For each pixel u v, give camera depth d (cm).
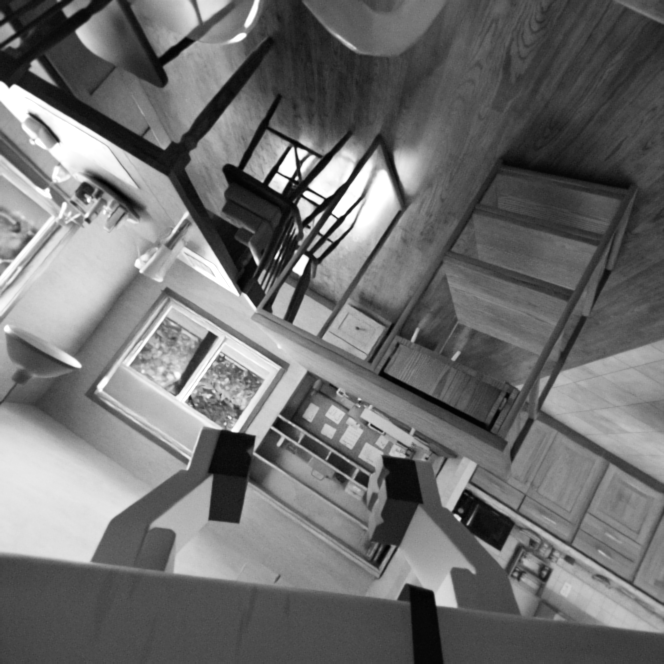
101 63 261.2
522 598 417.3
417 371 150.7
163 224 235.4
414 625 8.0
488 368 387.6
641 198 155.4
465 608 9.4
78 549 258.7
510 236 169.6
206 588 8.0
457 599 9.5
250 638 7.4
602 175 156.2
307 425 451.5
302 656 7.4
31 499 279.3
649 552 370.4
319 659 7.4
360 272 235.2
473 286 169.7
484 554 10.6
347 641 7.7
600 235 149.2
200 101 269.1
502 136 166.0
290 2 167.8
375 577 418.1
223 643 7.3
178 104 288.3
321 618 7.9
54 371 228.5
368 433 449.8
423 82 165.0
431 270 165.4
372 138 208.9
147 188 192.1
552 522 371.7
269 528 430.8
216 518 12.0
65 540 259.3
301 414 453.9
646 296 196.8
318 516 432.5
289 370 465.2
